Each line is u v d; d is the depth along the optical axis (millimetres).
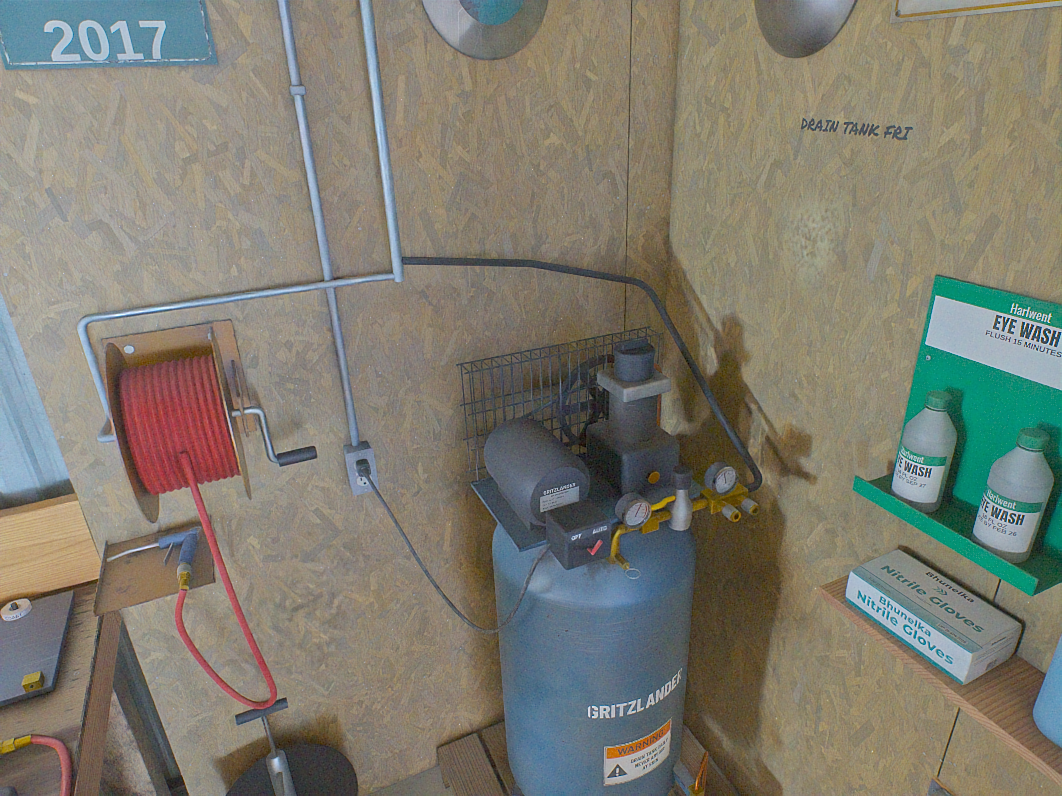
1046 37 852
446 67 1302
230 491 1434
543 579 1292
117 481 1331
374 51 1185
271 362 1370
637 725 1407
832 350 1266
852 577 1151
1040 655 1024
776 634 1595
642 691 1370
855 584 1148
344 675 1739
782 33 1179
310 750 1647
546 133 1432
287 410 1420
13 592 1327
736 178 1403
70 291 1182
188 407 1081
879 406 1196
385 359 1469
